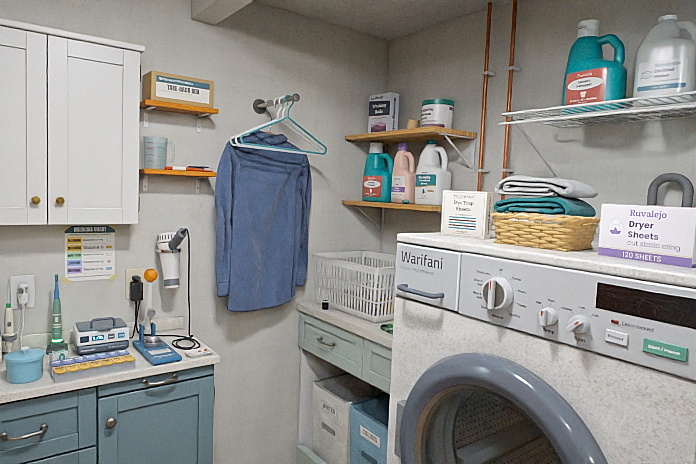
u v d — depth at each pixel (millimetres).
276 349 2283
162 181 1905
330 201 2398
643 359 786
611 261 850
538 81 1870
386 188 2311
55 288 1638
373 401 2194
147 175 1865
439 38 2267
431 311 1163
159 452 1619
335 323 2070
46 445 1408
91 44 1587
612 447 831
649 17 1555
